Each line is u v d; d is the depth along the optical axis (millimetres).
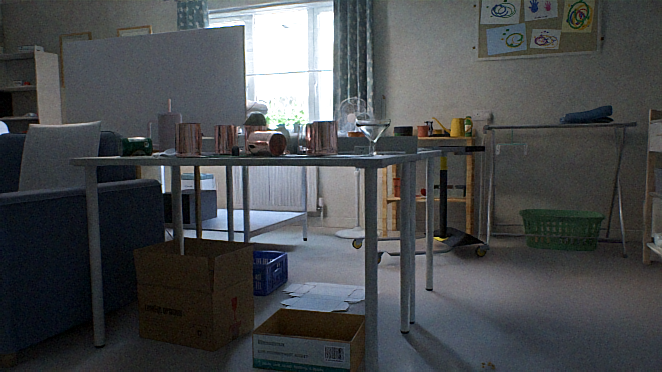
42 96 5511
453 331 2116
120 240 2222
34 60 5784
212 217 3825
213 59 3172
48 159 2333
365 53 4461
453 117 4306
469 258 3427
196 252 2281
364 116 4120
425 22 4314
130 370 1784
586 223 3850
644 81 3812
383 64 4467
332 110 4520
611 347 1936
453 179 4351
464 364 1803
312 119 4888
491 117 4202
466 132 3998
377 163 1499
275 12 4926
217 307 1942
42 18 5731
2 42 5932
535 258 3406
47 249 1875
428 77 4346
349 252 3655
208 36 3170
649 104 3814
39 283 1846
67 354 1927
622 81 3860
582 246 3599
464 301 2510
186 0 4891
